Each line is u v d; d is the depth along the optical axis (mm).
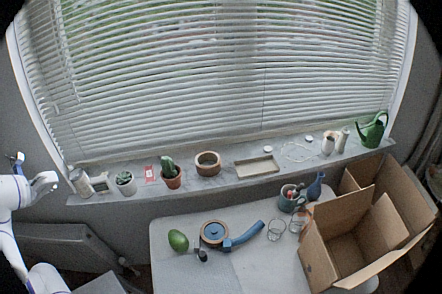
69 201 735
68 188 741
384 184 915
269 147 926
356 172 913
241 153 926
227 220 812
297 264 640
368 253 569
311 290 540
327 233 633
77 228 851
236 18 620
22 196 383
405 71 707
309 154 897
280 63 669
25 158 599
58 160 675
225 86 685
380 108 897
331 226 595
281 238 731
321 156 882
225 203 973
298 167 843
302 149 924
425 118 958
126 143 758
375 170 961
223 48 603
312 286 536
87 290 686
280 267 641
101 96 611
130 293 1113
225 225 737
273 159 879
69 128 646
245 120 794
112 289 717
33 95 524
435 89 801
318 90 754
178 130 766
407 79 709
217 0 509
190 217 829
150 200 776
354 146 918
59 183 715
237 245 726
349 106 831
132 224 965
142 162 909
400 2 543
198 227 792
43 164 639
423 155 1107
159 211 927
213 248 713
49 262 949
